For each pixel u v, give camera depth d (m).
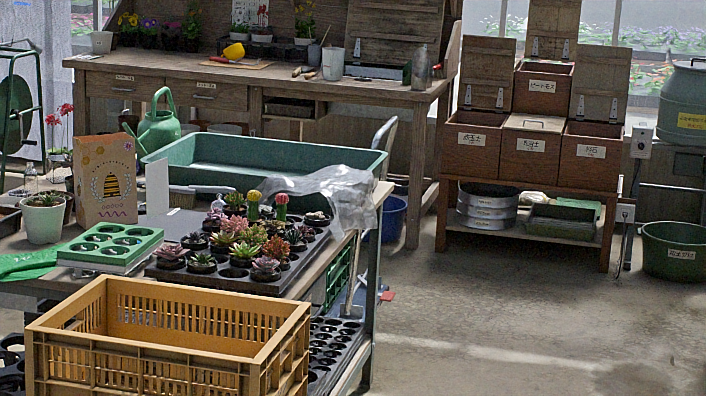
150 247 2.908
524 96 5.671
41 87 6.002
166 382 2.334
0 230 3.053
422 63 5.394
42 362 2.398
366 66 5.995
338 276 4.297
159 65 5.693
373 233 3.907
